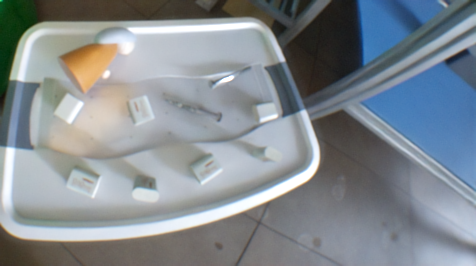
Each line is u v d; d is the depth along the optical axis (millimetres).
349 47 714
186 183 192
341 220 274
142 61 302
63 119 210
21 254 184
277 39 639
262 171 206
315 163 206
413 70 203
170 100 261
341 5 919
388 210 270
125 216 154
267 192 181
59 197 154
